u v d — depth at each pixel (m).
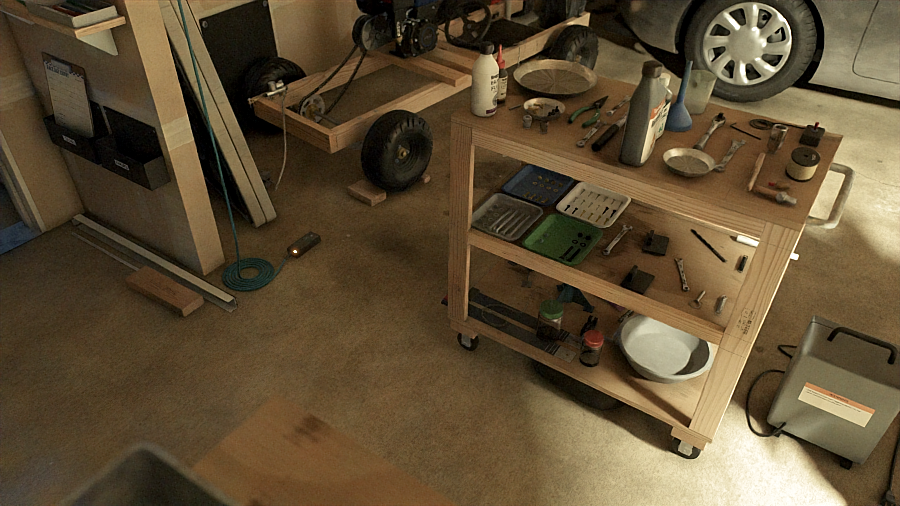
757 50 3.467
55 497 1.770
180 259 2.514
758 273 1.420
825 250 2.642
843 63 3.270
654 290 1.683
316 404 2.011
